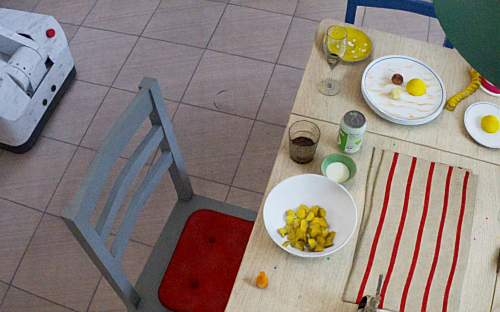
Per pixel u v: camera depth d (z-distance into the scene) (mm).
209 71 2656
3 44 2309
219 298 1560
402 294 1282
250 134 2456
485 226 1372
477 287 1283
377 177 1456
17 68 2330
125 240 1450
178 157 1612
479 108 1568
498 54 578
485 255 1328
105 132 2478
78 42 2791
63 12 2925
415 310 1259
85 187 1219
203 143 2435
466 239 1351
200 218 1698
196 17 2860
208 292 1569
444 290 1281
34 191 2320
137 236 2203
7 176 2363
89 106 2561
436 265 1318
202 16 2863
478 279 1294
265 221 1304
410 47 1715
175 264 1619
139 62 2700
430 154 1496
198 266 1619
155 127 1469
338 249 1355
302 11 2871
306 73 1658
